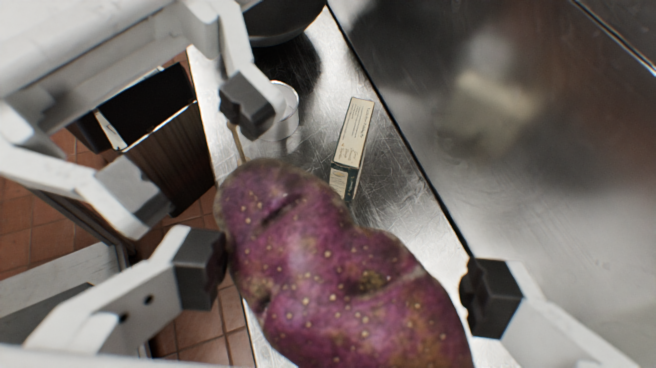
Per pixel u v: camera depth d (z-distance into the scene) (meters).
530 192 0.323
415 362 0.088
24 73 0.090
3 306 1.105
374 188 0.494
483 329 0.098
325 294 0.093
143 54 0.126
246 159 0.480
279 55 0.628
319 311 0.092
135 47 0.124
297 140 0.532
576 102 0.255
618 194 0.244
